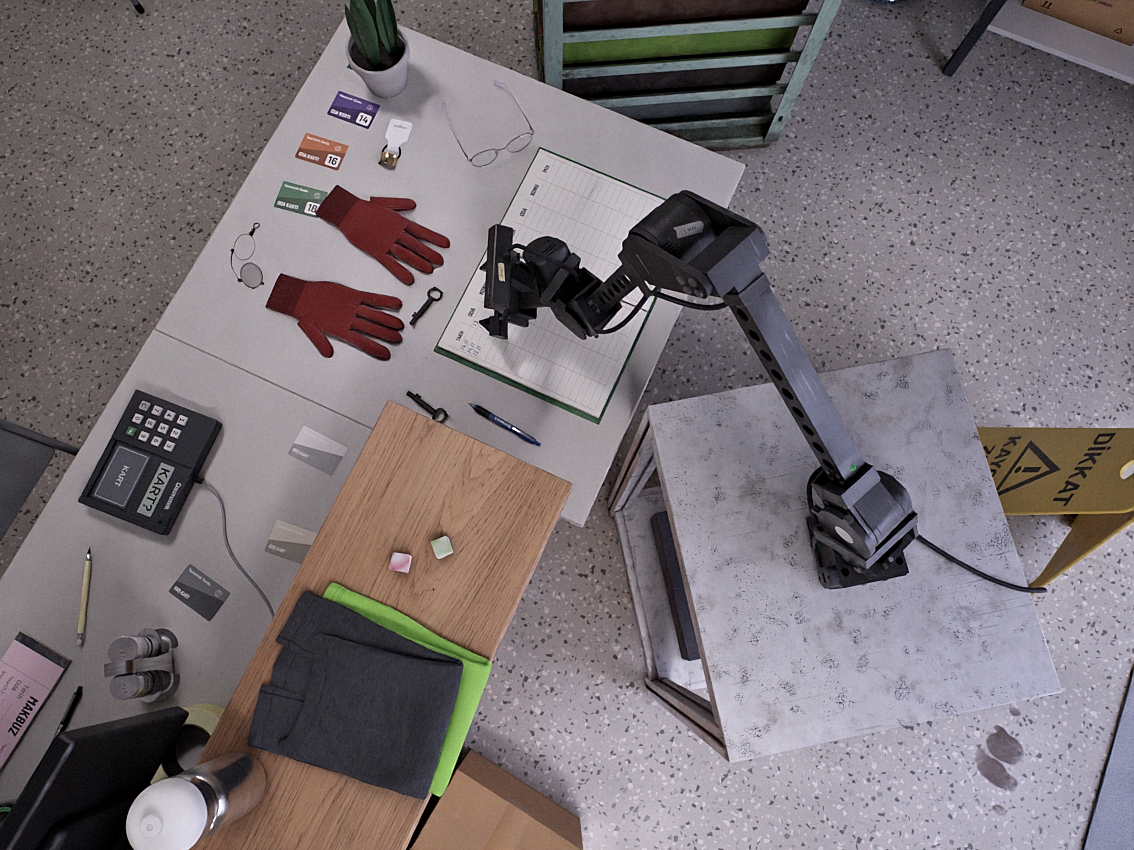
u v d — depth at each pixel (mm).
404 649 1033
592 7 1852
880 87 2398
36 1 2463
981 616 1082
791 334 834
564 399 1385
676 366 2195
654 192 1489
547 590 2056
